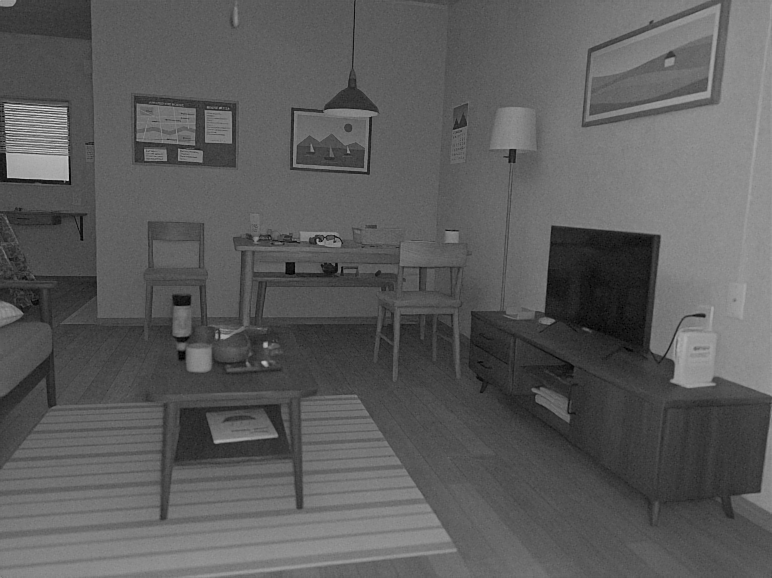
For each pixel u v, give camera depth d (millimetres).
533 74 3477
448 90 4806
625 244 2309
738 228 2081
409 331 4784
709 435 1890
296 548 1739
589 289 2537
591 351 2439
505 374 2864
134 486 2066
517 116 3246
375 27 4709
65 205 6559
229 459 1926
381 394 3184
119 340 4108
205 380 1896
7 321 2448
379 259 3669
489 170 4049
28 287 2677
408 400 3105
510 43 3762
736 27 2095
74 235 6620
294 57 4597
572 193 3078
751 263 2029
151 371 3425
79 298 5638
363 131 4779
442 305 3478
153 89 4396
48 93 6374
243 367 1989
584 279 2573
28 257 6542
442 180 4925
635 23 2613
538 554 1769
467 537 1844
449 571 1669
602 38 2841
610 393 2084
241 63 4513
